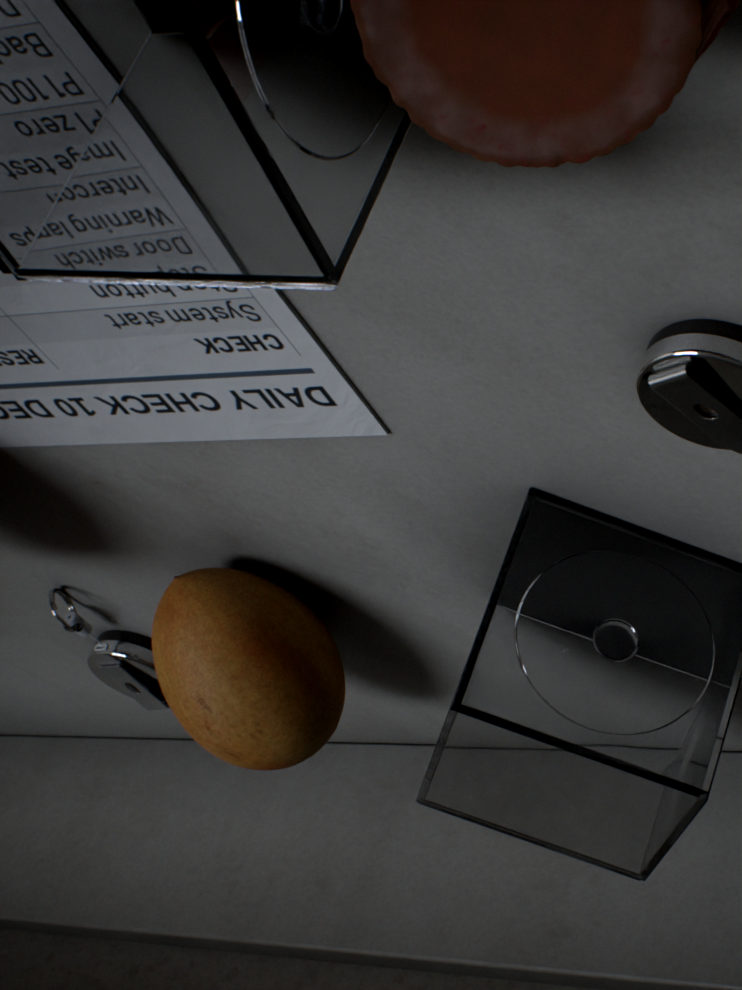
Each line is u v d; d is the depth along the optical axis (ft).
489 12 0.950
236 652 2.001
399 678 2.251
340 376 1.704
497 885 2.215
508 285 1.526
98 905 2.510
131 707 2.577
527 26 0.954
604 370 1.592
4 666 2.574
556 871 2.186
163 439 1.895
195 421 1.846
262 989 2.364
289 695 2.028
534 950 2.137
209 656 1.998
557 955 2.118
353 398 1.730
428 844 2.301
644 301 1.496
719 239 1.407
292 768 2.486
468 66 0.970
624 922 2.102
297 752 2.077
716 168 1.342
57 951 2.574
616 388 1.610
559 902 2.159
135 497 2.031
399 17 0.954
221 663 1.998
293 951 2.326
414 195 1.460
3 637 2.483
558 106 0.984
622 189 1.388
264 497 1.951
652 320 1.514
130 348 1.760
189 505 2.013
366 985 2.290
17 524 2.171
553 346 1.582
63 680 2.559
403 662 2.209
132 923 2.461
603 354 1.573
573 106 0.983
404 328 1.619
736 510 1.725
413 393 1.704
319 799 2.431
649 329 1.526
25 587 2.321
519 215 1.446
